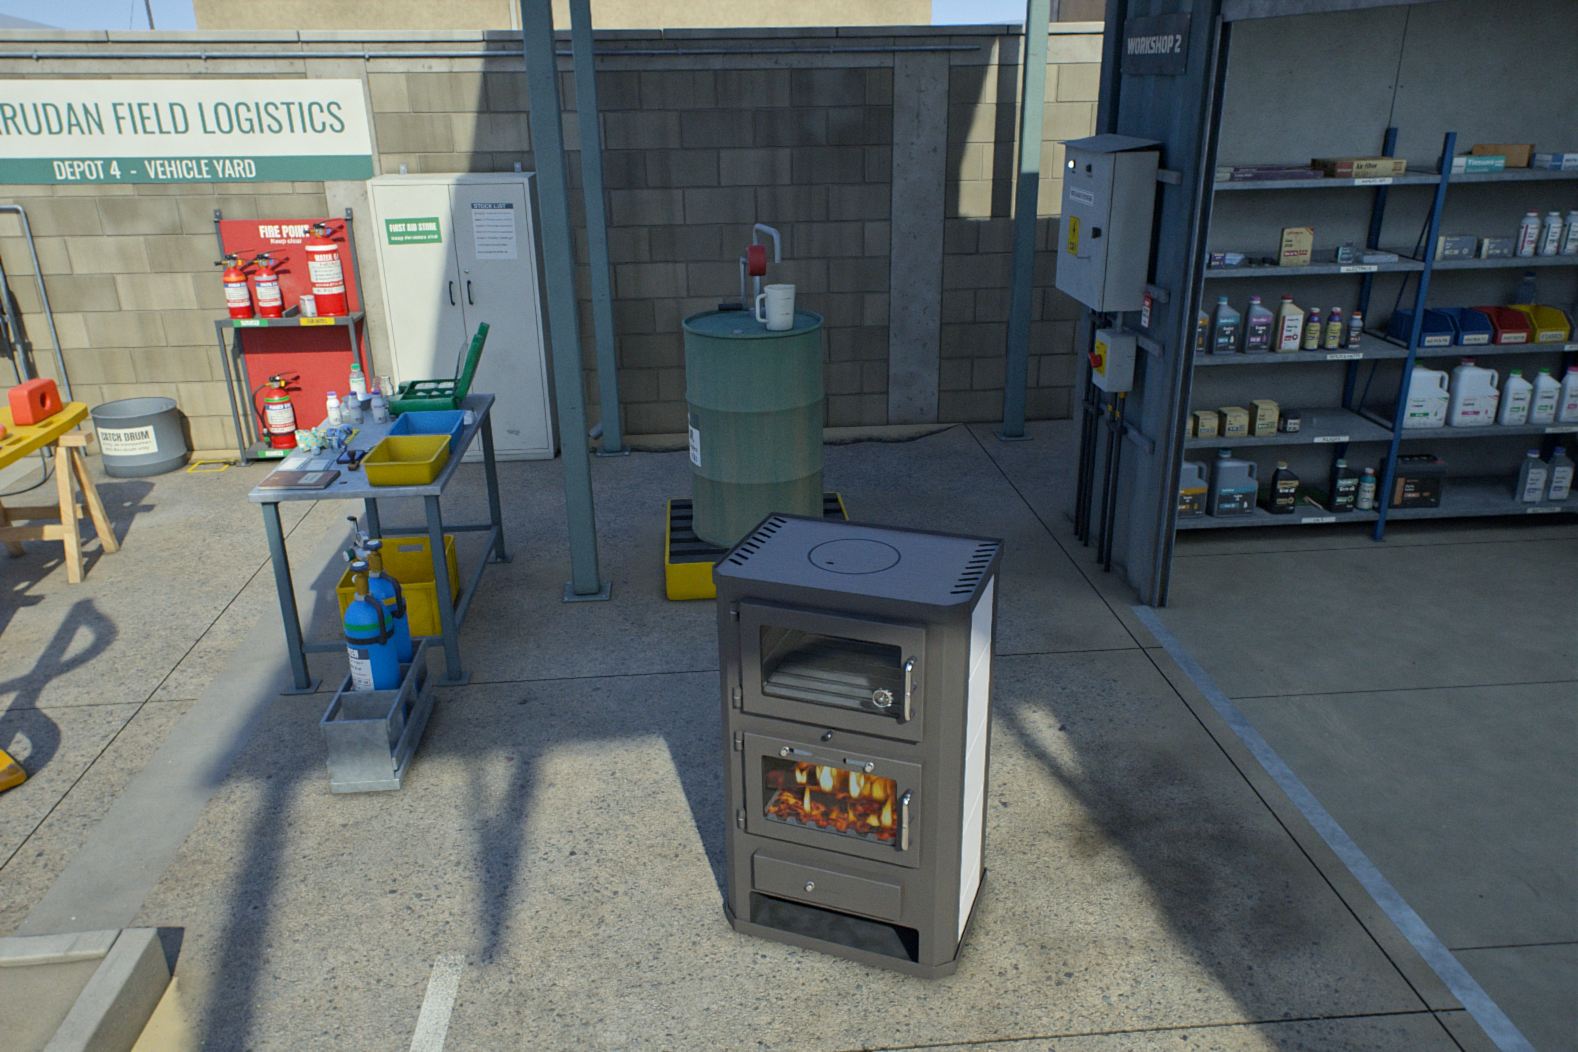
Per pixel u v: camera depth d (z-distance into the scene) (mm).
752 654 2645
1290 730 3832
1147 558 4691
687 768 3674
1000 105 6537
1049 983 2801
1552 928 2962
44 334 6542
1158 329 4510
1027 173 6334
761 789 2767
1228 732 3832
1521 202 5293
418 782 3627
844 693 2717
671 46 6285
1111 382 4717
